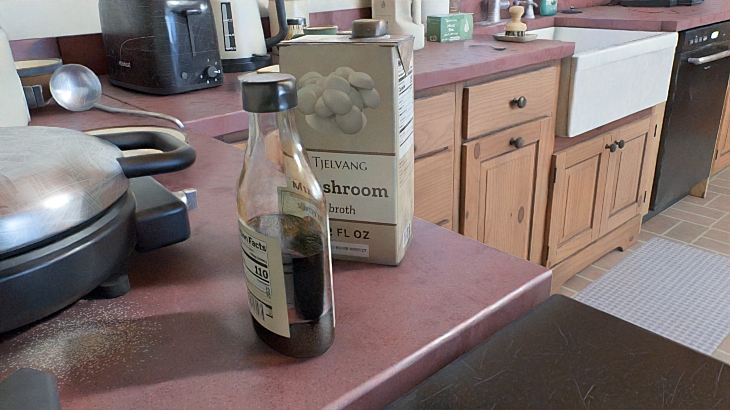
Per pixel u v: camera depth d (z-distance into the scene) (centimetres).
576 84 173.2
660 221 267.1
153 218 47.3
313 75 43.0
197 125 97.3
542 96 168.5
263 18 168.8
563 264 207.7
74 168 40.7
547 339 39.3
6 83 77.8
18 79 83.6
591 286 215.4
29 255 37.4
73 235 39.8
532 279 44.5
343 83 42.5
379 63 41.2
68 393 34.2
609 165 209.5
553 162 184.5
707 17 227.3
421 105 135.4
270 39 146.4
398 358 36.1
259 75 33.6
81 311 42.5
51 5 134.4
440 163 145.7
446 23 177.2
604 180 210.0
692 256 234.0
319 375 34.9
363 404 34.0
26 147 43.3
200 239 53.2
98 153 44.2
